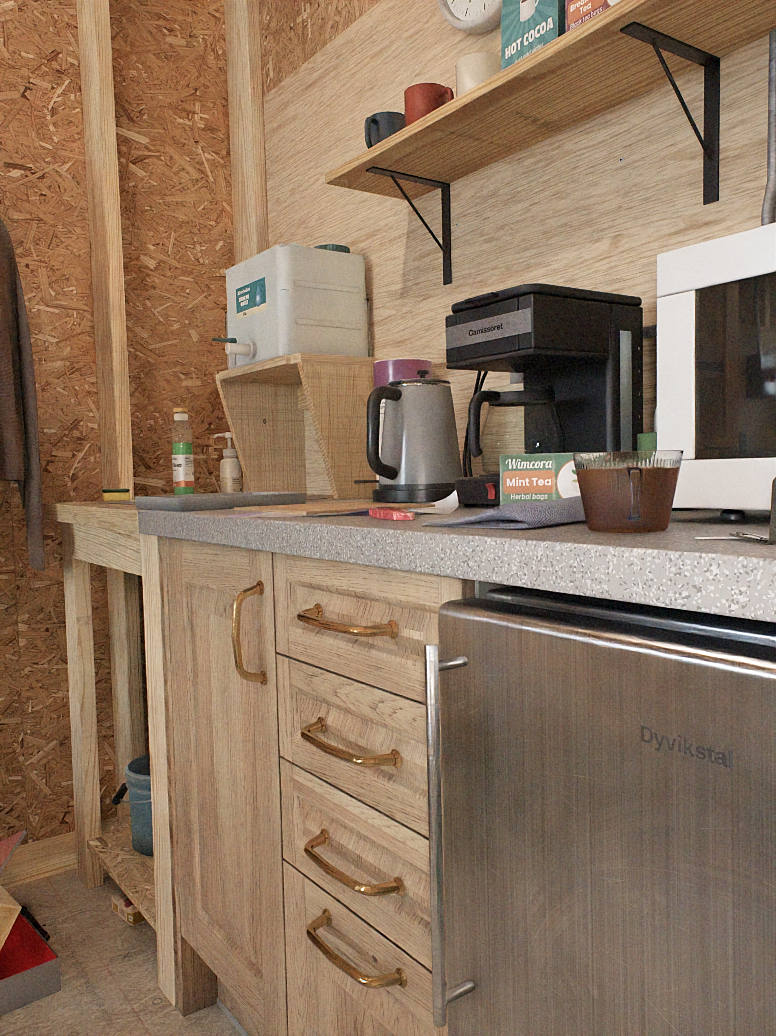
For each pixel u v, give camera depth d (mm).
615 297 1243
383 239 1889
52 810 2215
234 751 1288
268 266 1831
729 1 1061
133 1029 1502
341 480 1815
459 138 1465
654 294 1315
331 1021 1088
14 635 2145
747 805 542
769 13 1093
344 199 2007
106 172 2097
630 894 624
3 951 1756
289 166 2209
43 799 2201
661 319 849
